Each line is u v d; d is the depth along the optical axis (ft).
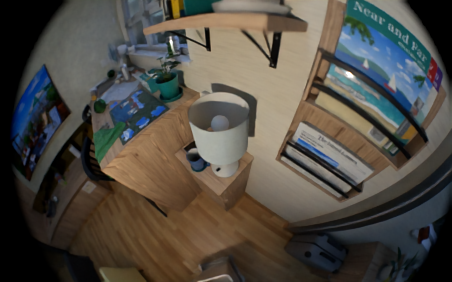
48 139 1.602
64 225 1.743
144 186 2.207
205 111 1.639
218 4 0.444
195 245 3.544
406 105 0.366
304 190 2.051
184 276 2.828
